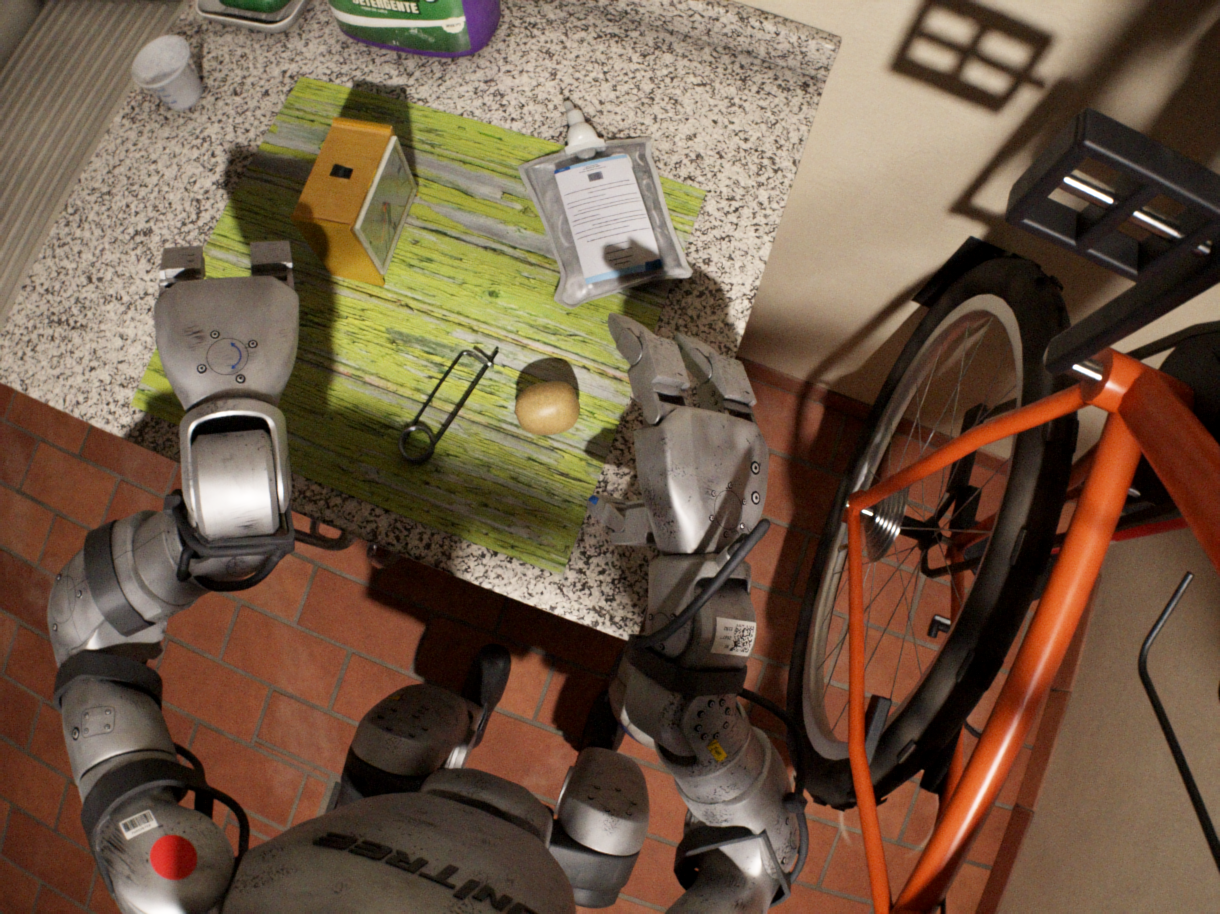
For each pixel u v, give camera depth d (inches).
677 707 17.45
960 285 36.28
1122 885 40.83
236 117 27.42
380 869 16.28
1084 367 19.44
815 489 61.17
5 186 30.82
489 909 16.29
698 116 27.54
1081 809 48.41
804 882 55.80
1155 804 41.17
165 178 26.94
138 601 17.37
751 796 18.70
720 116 27.55
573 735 57.68
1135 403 18.35
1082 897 44.01
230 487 15.39
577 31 28.19
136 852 14.49
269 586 59.18
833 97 29.64
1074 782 50.58
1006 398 49.20
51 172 30.55
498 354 25.73
